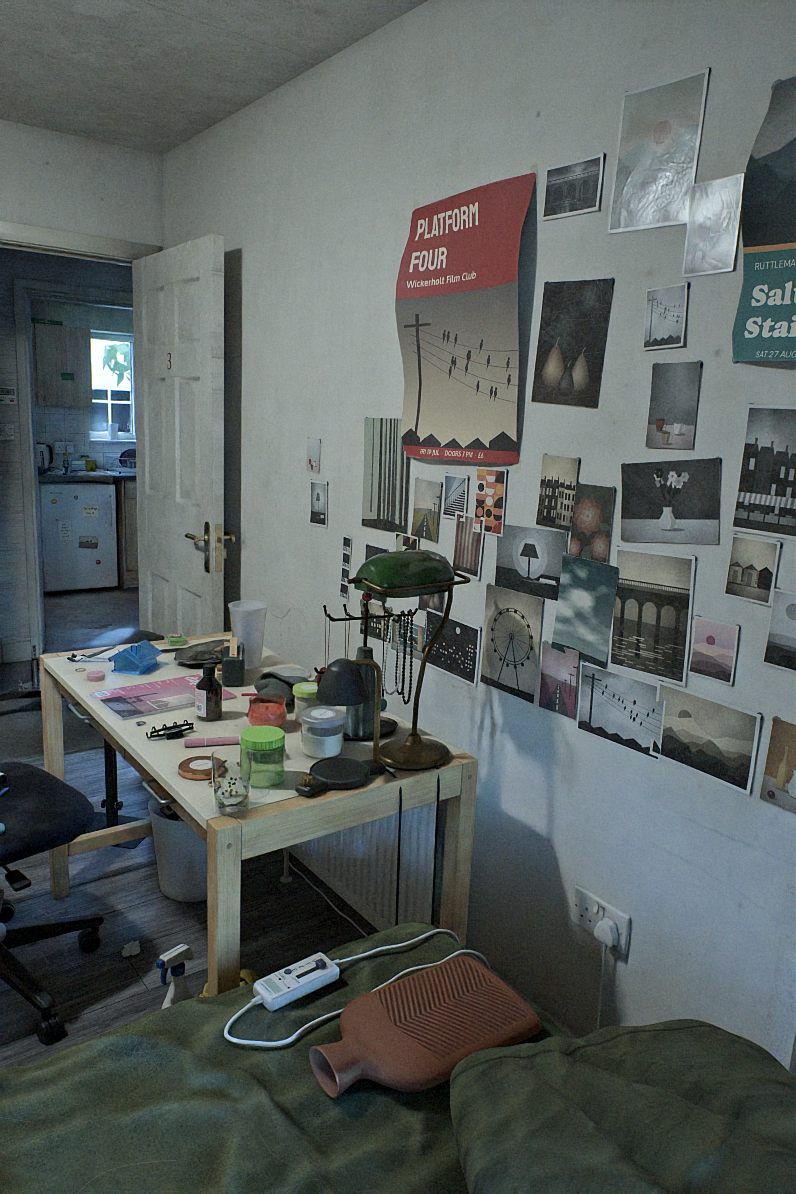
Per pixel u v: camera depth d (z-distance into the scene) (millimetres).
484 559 1949
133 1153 1050
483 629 1974
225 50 2256
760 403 1374
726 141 1381
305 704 1917
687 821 1561
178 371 2971
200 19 2082
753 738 1434
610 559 1652
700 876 1549
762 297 1346
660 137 1476
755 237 1334
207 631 2967
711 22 1383
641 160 1511
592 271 1625
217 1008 1305
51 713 2383
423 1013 1244
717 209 1401
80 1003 2075
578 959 1820
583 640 1723
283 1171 1018
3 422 4469
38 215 3026
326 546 2512
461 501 1991
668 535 1536
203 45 2231
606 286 1596
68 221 3088
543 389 1750
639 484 1578
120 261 3265
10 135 2926
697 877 1554
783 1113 899
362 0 1948
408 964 1441
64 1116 1097
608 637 1670
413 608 2189
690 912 1574
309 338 2484
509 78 1753
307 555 2608
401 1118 1116
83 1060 1185
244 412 2866
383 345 2192
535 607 1823
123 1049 1206
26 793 2093
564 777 1805
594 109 1587
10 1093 1125
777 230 1306
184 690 2117
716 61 1382
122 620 5748
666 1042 1037
